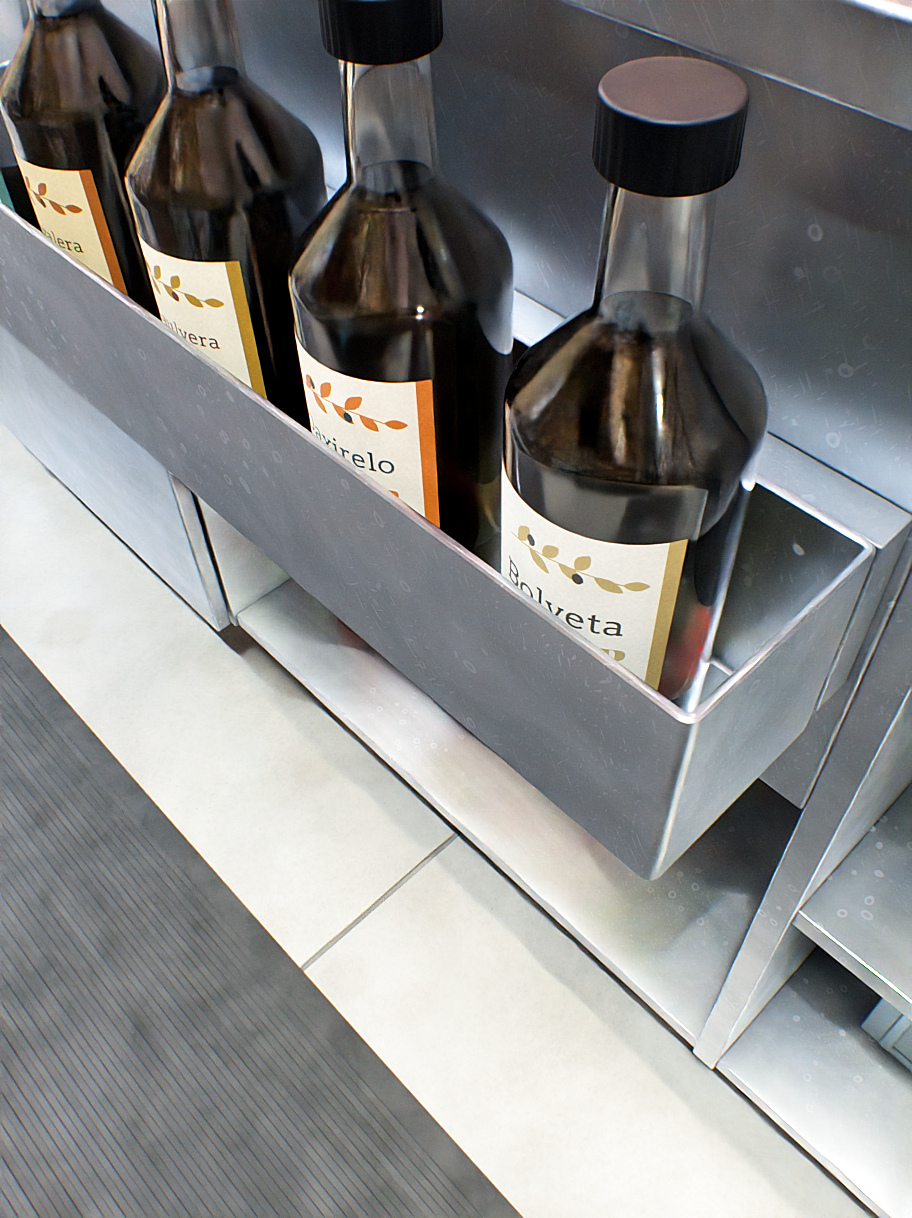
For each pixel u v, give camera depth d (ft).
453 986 3.272
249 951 3.345
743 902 3.010
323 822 3.648
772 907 2.064
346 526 1.443
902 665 1.436
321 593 1.659
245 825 3.649
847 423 1.270
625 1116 3.015
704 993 2.849
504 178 1.474
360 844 3.591
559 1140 2.980
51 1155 2.978
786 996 2.835
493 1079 3.092
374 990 3.272
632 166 0.881
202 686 4.030
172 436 1.771
